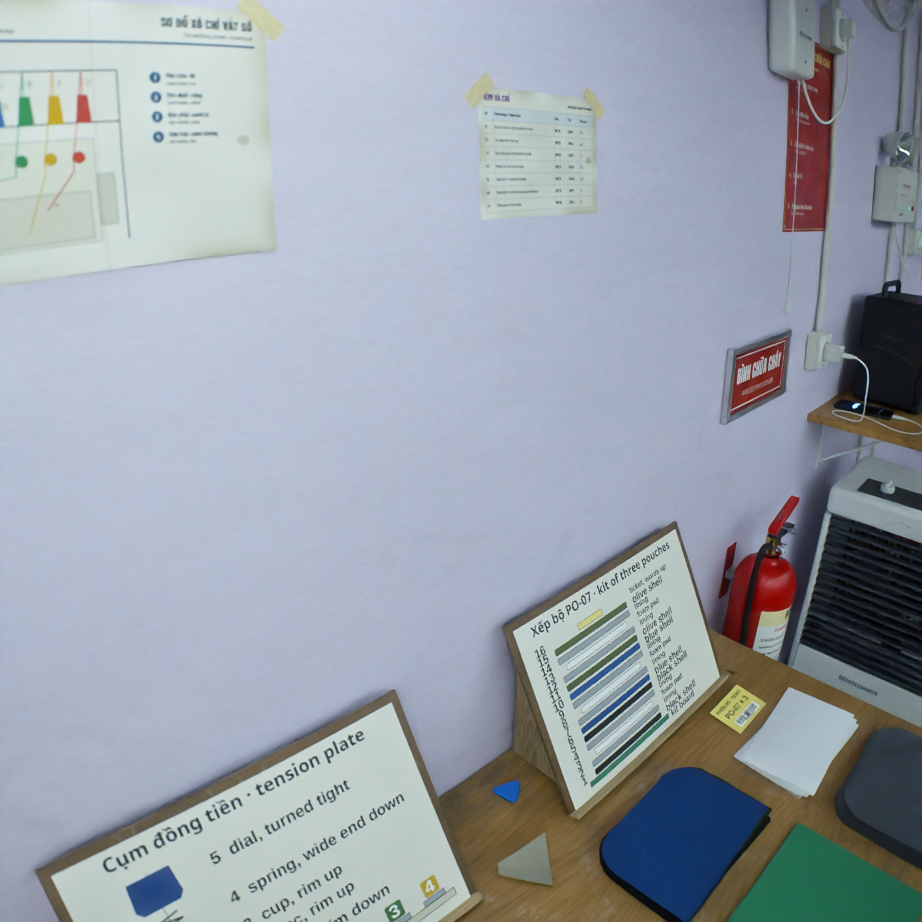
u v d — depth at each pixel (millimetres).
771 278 1240
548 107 727
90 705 552
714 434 1225
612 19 759
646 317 968
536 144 730
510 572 909
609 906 752
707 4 886
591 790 918
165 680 599
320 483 663
